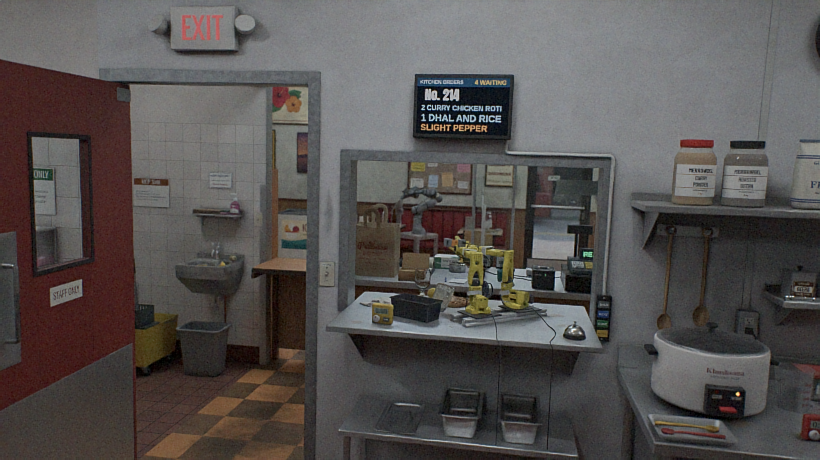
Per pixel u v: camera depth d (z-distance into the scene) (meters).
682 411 2.269
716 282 2.646
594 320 2.728
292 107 9.986
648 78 2.600
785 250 2.587
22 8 3.035
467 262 8.242
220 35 2.839
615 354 2.749
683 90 2.583
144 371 4.946
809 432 2.063
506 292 2.855
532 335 2.529
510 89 2.637
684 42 2.563
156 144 5.231
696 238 2.639
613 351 2.749
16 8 3.040
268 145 5.114
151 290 5.389
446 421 2.560
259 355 5.287
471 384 2.873
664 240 2.661
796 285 2.435
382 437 2.579
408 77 2.764
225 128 5.114
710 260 2.640
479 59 2.705
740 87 2.547
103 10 2.967
